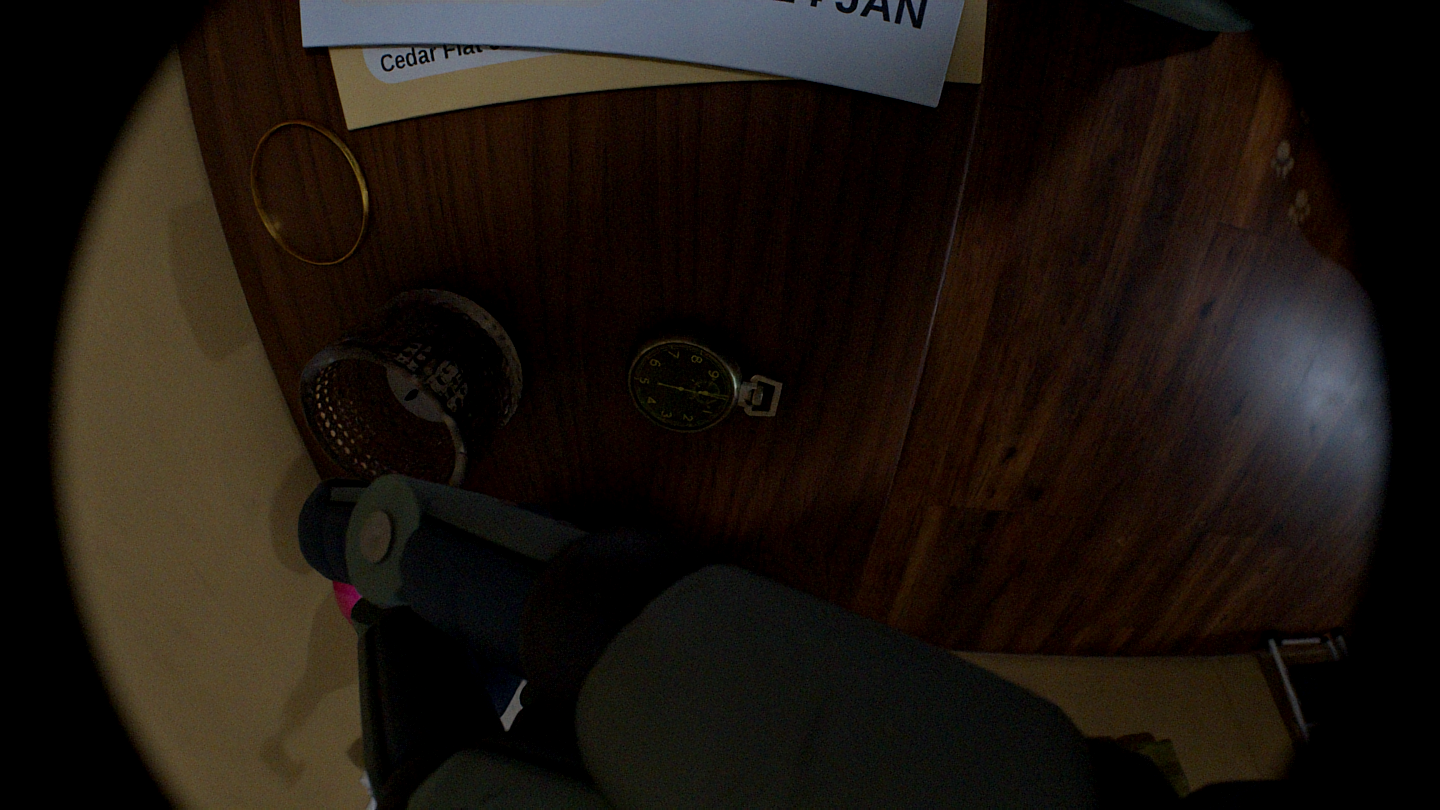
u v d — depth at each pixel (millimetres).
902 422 252
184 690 228
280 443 301
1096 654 1597
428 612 51
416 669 55
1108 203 872
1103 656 1601
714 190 204
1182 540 1288
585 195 210
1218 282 910
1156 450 1145
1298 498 1162
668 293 230
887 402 247
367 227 224
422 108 192
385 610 69
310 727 326
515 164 205
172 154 200
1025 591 1454
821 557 309
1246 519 1223
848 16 159
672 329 231
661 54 173
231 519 266
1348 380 959
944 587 1476
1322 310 889
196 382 237
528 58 179
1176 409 1079
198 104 195
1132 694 1484
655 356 235
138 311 199
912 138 184
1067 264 948
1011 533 1337
